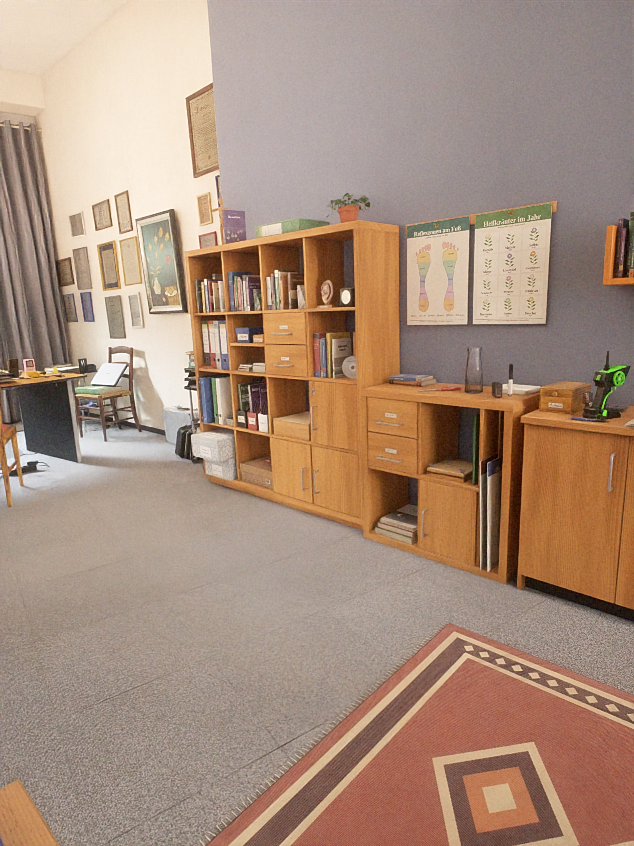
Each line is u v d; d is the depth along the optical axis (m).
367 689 1.719
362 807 1.308
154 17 4.353
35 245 6.257
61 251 6.350
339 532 2.932
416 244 2.733
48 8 4.627
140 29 4.510
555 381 2.403
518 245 2.385
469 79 2.419
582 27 2.085
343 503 2.976
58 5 4.589
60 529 3.123
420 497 2.556
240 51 3.357
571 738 1.489
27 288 6.327
